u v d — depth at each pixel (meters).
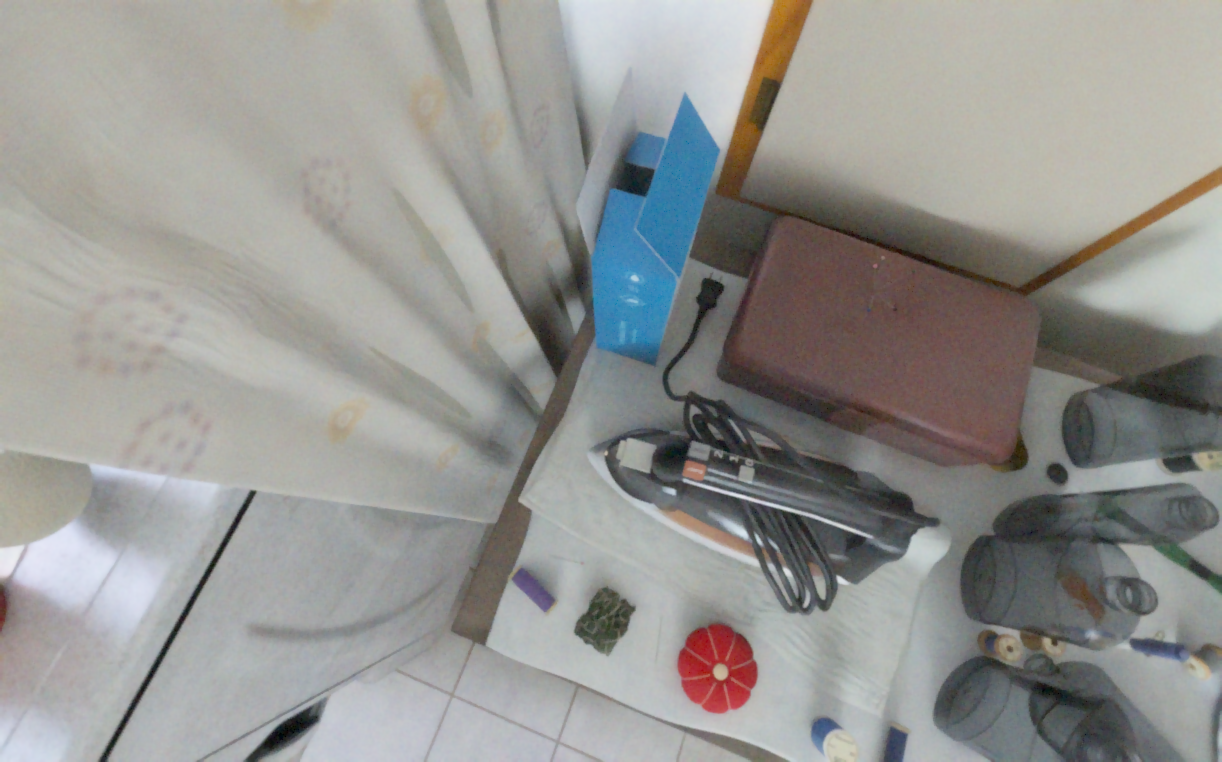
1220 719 0.546
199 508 0.406
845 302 0.570
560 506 0.607
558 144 0.620
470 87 0.426
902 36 0.459
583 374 0.654
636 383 0.651
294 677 0.624
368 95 0.321
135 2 0.200
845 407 0.547
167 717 0.437
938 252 0.684
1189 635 0.578
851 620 0.577
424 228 0.430
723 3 0.528
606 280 0.481
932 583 0.592
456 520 1.022
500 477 0.842
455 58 0.396
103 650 0.378
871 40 0.472
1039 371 0.662
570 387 0.655
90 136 0.202
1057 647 0.545
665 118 0.695
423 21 0.335
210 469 0.301
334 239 0.331
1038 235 0.601
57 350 0.213
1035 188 0.547
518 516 0.611
